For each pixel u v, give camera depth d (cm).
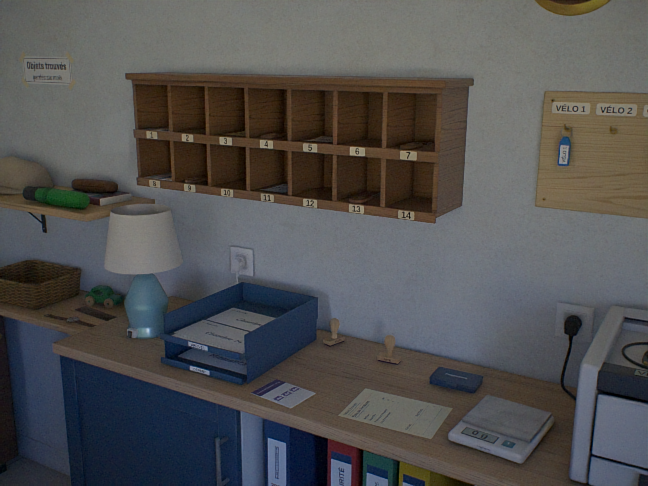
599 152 153.1
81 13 225.7
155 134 197.1
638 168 149.9
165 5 207.7
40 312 231.7
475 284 176.4
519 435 140.1
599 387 123.1
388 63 175.7
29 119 249.5
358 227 190.2
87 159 238.8
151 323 194.5
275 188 188.5
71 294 244.9
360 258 191.9
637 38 146.5
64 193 210.7
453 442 143.0
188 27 205.1
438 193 158.9
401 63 174.0
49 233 257.3
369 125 181.2
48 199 213.3
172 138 194.3
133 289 193.4
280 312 195.2
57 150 245.5
